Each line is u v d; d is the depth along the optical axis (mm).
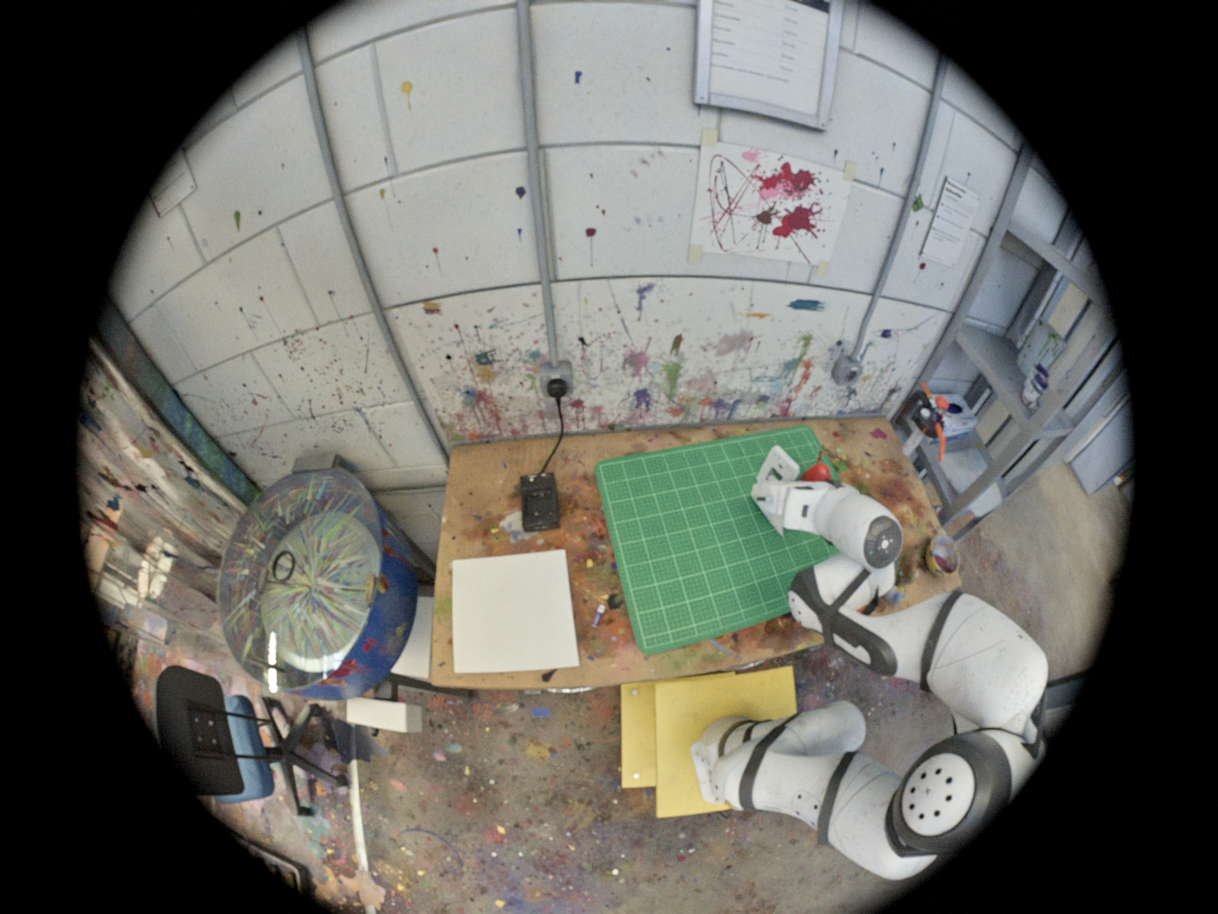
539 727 1241
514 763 1145
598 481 888
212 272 426
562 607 720
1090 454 1597
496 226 542
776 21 247
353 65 250
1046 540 1486
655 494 867
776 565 758
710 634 681
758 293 678
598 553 789
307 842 721
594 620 698
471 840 913
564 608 719
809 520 554
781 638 667
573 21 271
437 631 683
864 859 161
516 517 838
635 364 811
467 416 885
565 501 862
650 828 977
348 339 662
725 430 976
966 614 242
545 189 503
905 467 899
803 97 351
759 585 734
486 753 1162
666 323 731
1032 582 1338
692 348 786
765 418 999
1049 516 1595
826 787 272
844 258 607
